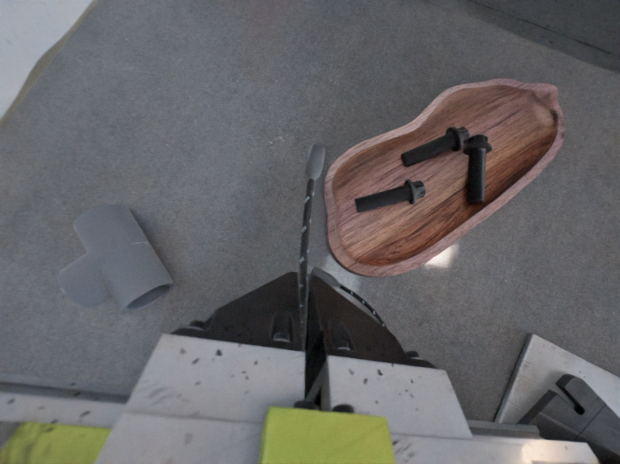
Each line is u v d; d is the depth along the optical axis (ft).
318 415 0.196
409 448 0.224
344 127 1.019
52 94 1.086
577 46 3.771
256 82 1.065
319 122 1.026
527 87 0.952
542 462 0.282
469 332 0.878
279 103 1.045
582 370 0.822
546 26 3.843
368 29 1.091
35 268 0.962
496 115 0.986
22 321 0.930
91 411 0.217
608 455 0.751
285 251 0.944
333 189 0.940
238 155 1.013
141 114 1.056
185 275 0.940
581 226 0.926
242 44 1.098
